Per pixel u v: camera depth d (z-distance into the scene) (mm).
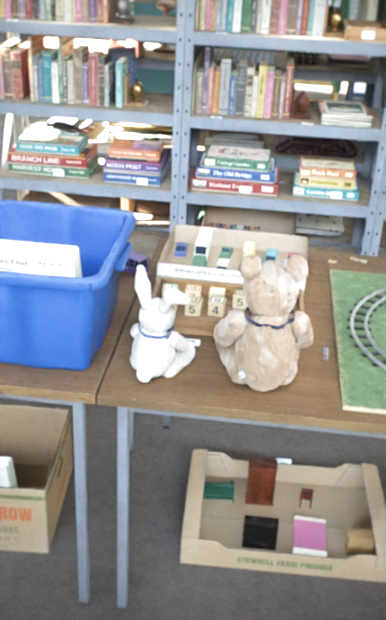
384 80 3665
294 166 3949
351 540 2274
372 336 1989
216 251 2452
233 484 2494
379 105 3732
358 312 2102
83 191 3674
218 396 1752
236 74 3418
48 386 1759
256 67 3747
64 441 2412
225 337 1748
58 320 1741
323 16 3257
